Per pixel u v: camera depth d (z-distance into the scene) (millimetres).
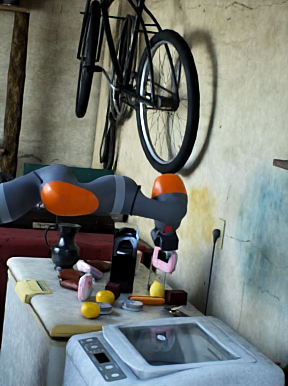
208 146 4001
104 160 5456
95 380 2718
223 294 3721
